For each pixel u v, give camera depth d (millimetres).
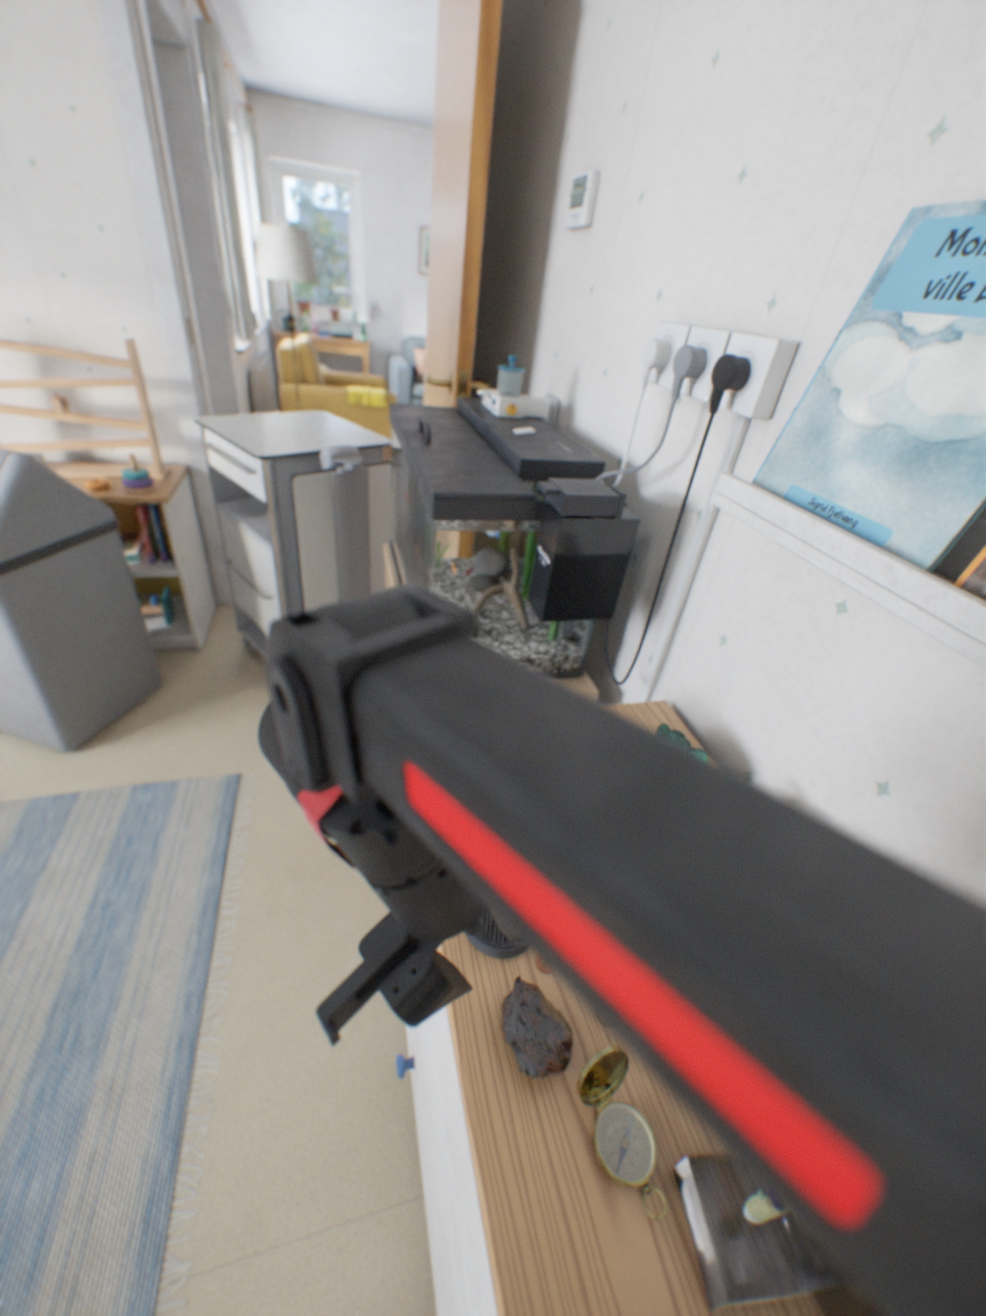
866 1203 75
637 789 120
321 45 3402
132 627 1669
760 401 621
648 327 872
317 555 1520
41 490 1309
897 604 405
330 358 5702
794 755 631
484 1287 406
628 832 109
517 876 126
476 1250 430
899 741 510
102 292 1674
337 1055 1044
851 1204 79
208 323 3042
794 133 587
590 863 105
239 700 1848
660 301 837
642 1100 416
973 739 449
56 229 1570
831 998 79
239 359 3515
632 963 102
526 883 124
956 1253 67
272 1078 1003
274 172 4894
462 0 1129
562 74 1126
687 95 752
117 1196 855
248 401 3806
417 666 174
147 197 1573
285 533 1528
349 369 5806
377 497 1574
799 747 623
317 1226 855
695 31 730
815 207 567
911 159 473
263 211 4323
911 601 396
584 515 730
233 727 1739
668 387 778
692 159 749
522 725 143
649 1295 334
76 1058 992
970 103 428
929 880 98
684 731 791
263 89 4436
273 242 2939
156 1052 1013
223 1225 845
